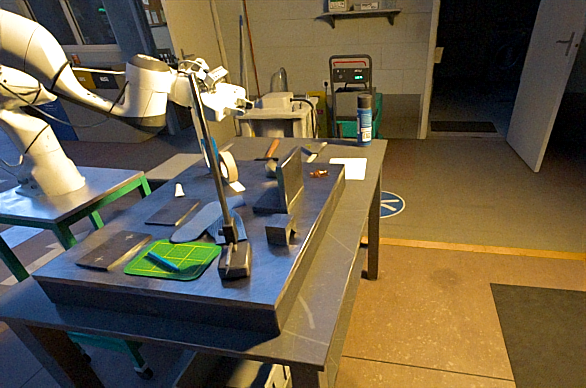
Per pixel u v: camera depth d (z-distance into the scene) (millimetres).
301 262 774
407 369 1538
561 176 3111
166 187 1089
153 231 866
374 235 1874
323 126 3804
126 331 708
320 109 3753
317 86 4078
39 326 757
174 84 939
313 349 648
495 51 6573
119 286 697
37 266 2338
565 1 2783
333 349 1380
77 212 1149
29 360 1685
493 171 3273
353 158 1458
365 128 1521
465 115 4946
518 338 1641
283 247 779
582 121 3699
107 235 861
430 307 1846
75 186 1255
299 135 2036
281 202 884
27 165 1180
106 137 4646
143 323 724
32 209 1141
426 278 2042
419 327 1735
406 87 3879
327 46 3817
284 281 681
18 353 1725
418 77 3796
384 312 1833
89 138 4715
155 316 729
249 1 3736
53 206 1153
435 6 3405
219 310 671
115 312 756
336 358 1343
